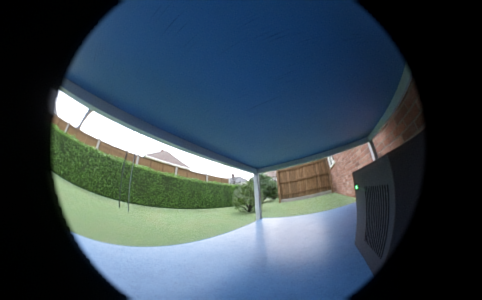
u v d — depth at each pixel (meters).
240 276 0.163
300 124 0.470
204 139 0.565
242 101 0.351
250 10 0.106
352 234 0.186
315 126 0.482
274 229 0.575
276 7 0.092
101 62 0.087
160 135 0.441
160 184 2.973
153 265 0.131
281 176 5.408
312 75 0.241
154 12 0.064
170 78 0.240
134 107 0.298
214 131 0.504
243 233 0.562
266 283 0.123
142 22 0.072
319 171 4.343
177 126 0.447
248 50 0.196
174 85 0.264
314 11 0.075
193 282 0.118
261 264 0.218
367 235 0.083
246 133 0.533
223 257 0.274
